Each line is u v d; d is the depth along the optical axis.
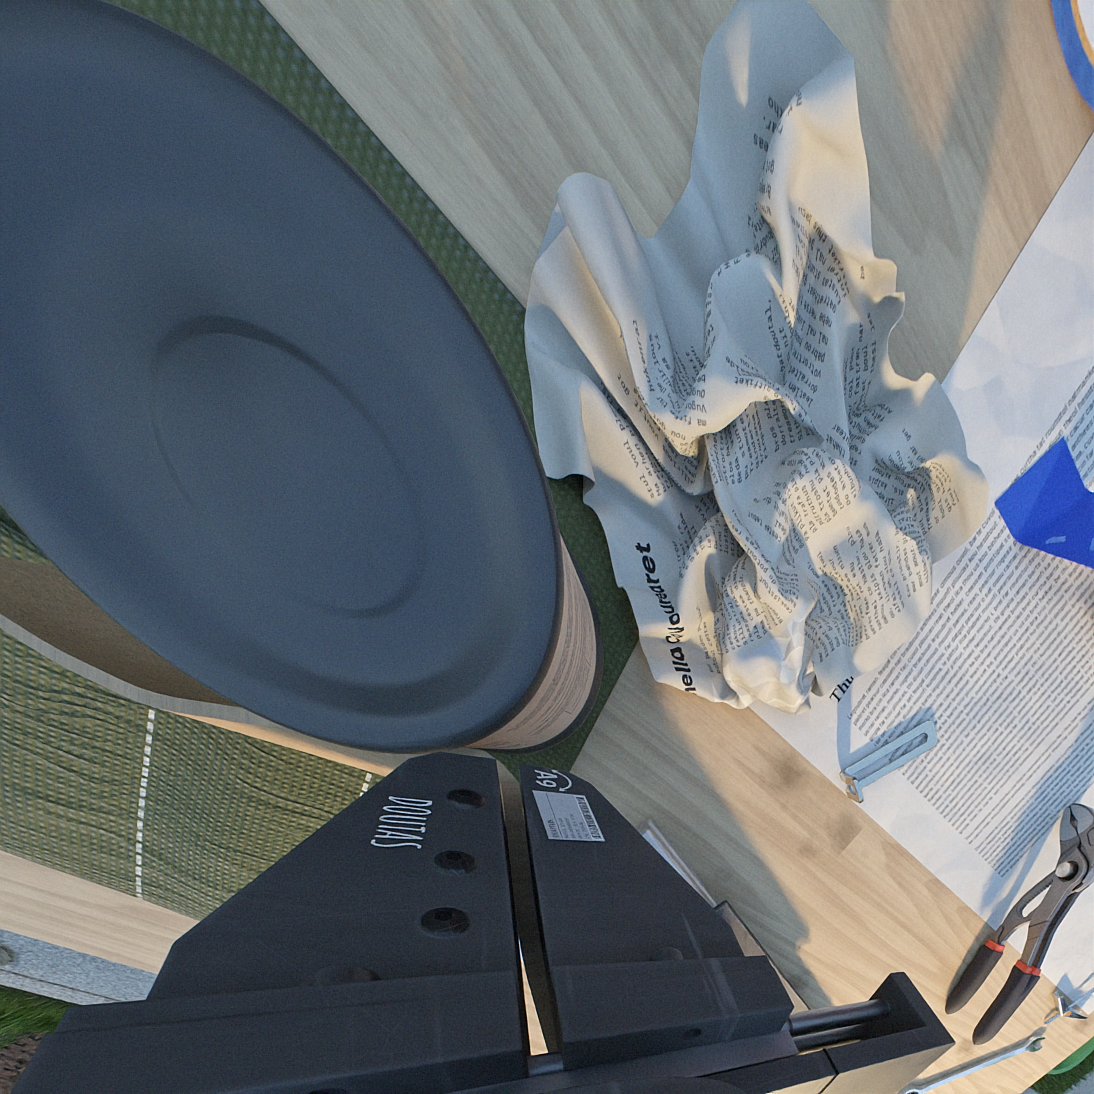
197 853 0.197
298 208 0.066
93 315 0.066
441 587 0.090
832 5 0.124
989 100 0.137
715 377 0.134
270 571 0.083
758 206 0.128
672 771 0.226
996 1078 0.446
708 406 0.138
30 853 0.190
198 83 0.059
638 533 0.172
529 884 0.098
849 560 0.173
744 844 0.256
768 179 0.121
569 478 0.162
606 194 0.118
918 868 0.288
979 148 0.142
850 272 0.140
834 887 0.284
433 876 0.068
